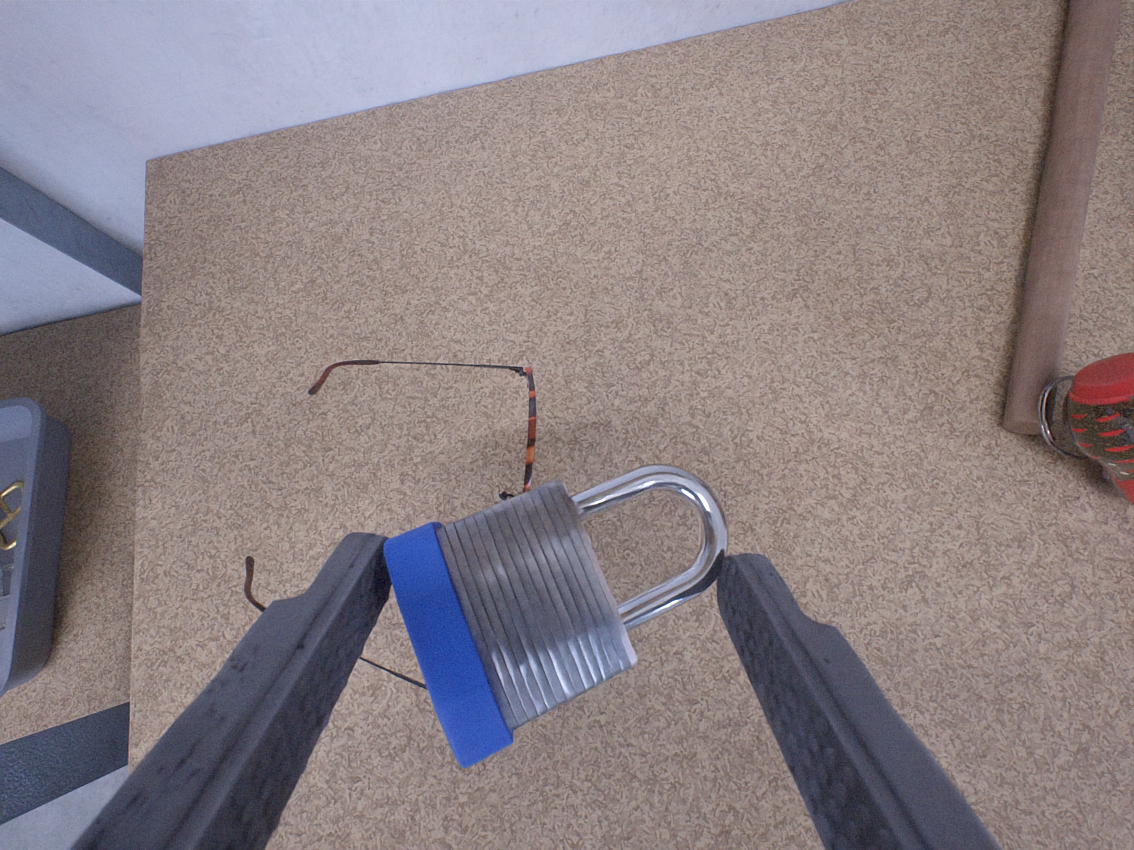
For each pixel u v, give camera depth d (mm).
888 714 79
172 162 285
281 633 84
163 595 217
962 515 207
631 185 262
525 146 273
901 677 192
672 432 224
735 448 220
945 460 214
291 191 274
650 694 196
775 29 285
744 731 190
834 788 75
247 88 263
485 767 192
